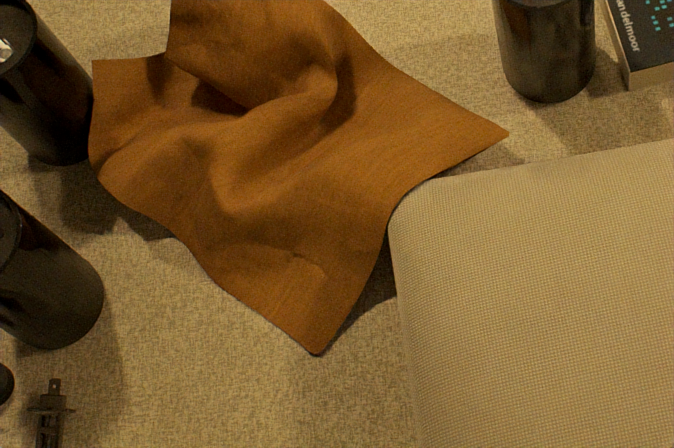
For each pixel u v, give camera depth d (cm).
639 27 71.4
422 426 58.9
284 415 65.9
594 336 56.0
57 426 65.1
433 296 60.2
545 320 57.1
